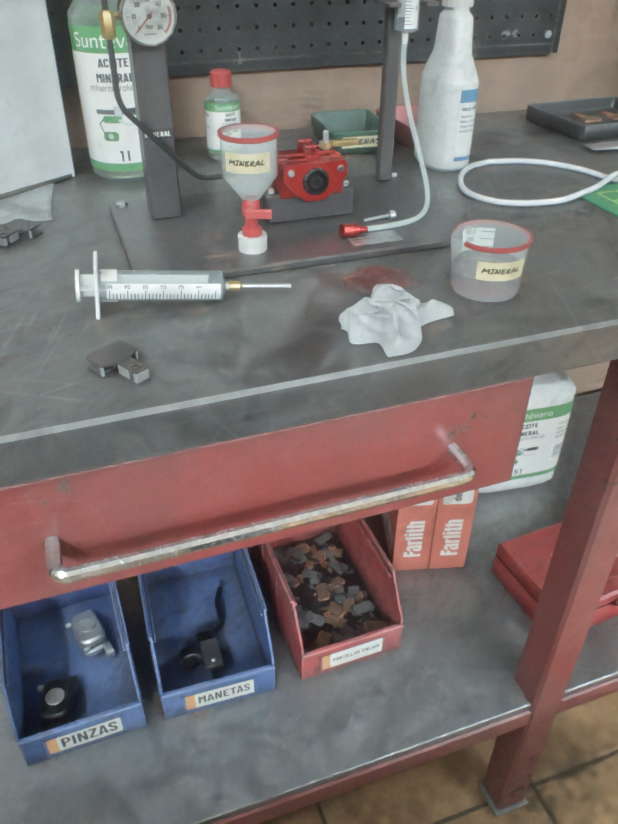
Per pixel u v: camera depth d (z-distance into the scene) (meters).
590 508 0.751
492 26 1.026
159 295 0.562
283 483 0.552
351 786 0.898
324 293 0.600
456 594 1.101
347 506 0.533
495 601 1.090
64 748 0.881
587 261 0.659
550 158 0.915
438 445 0.588
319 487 0.568
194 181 0.828
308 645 1.002
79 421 0.454
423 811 1.127
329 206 0.712
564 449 1.390
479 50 1.040
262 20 0.919
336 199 0.710
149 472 0.502
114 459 0.476
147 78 0.633
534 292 0.606
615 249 0.682
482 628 1.050
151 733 0.914
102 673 0.979
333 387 0.505
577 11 1.078
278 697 0.957
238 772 0.874
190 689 0.901
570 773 1.176
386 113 0.766
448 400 0.563
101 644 1.000
